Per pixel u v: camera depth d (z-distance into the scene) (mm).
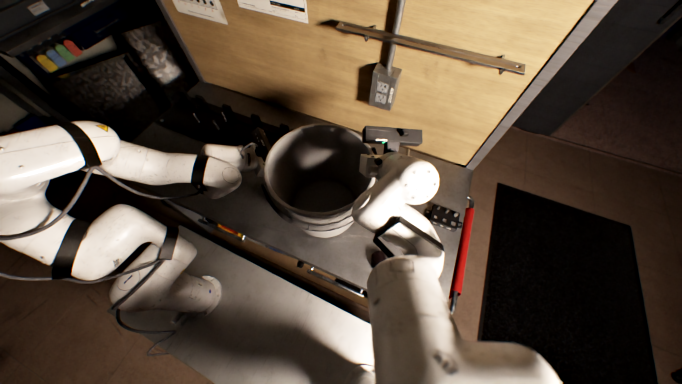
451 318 233
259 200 831
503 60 552
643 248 1671
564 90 1826
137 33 1420
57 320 1435
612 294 1517
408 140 506
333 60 773
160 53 1499
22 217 424
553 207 1815
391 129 503
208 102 1070
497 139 756
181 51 1548
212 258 836
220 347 709
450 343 201
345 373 680
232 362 691
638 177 1960
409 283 251
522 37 536
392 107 827
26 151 391
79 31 1686
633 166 2014
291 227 783
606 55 1575
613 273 1581
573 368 1330
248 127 987
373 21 633
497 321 1440
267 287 791
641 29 1423
